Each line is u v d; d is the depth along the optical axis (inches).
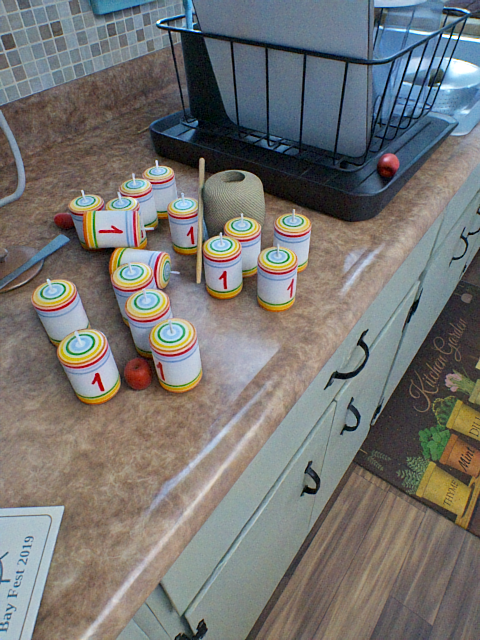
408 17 48.73
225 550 19.16
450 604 41.27
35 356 16.81
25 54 27.29
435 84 46.78
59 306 15.56
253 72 23.26
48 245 20.56
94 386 14.49
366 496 48.52
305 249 19.08
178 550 12.36
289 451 21.32
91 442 14.21
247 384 15.67
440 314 67.28
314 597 41.93
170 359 14.09
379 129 26.83
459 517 46.37
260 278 17.33
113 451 13.97
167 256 18.95
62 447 14.11
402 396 57.08
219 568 20.11
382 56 50.95
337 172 24.30
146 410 15.01
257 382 15.67
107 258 21.00
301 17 19.12
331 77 20.75
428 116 30.33
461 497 47.82
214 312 18.26
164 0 33.69
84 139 30.53
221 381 15.78
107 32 31.04
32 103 28.29
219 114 27.57
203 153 25.65
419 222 22.55
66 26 28.60
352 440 40.34
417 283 33.45
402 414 55.22
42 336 17.54
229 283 18.15
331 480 39.91
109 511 12.66
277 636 39.87
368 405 39.25
